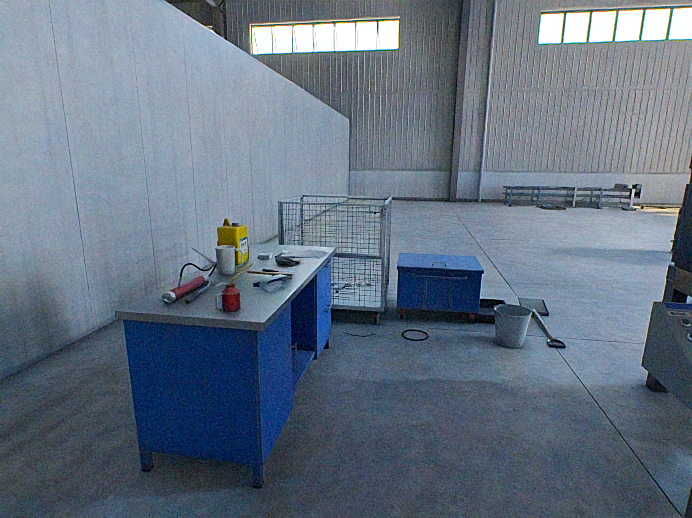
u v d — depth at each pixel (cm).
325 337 318.8
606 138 1525.6
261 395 184.0
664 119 1480.5
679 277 256.7
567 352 337.3
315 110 1117.8
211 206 573.0
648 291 502.2
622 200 1561.9
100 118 365.6
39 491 190.8
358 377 295.2
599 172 1554.5
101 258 374.9
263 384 185.9
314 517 178.4
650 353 134.2
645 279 554.9
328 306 324.7
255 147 717.9
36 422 241.0
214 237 586.0
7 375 291.4
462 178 1642.4
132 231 414.6
